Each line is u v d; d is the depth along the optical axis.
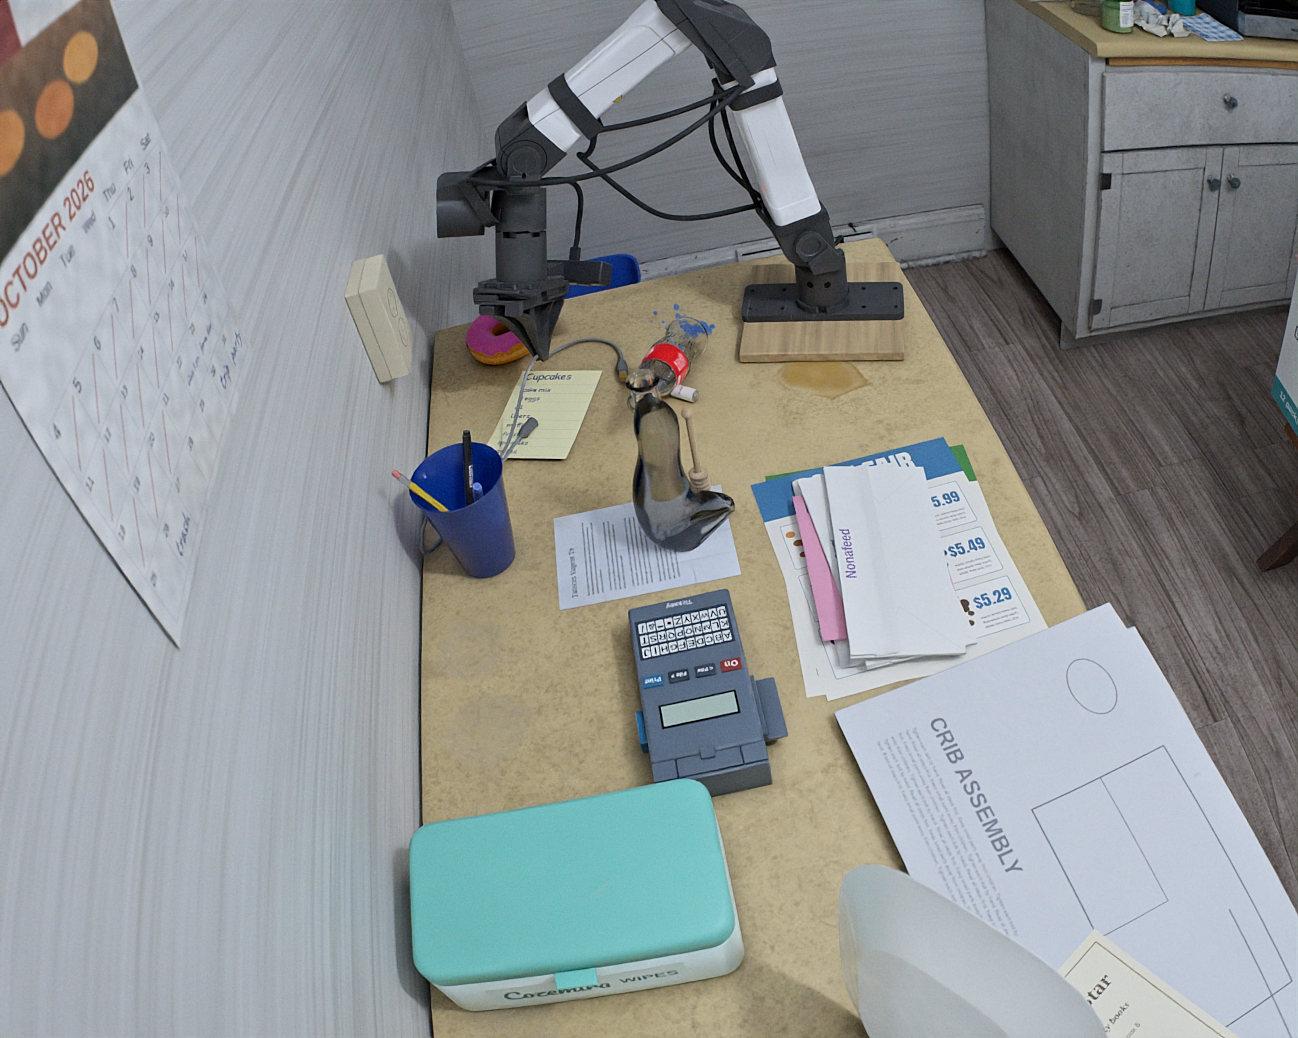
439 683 0.962
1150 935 0.655
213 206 0.661
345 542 0.852
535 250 1.083
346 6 1.137
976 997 0.499
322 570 0.780
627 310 1.334
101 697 0.418
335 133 1.027
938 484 1.035
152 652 0.481
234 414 0.648
